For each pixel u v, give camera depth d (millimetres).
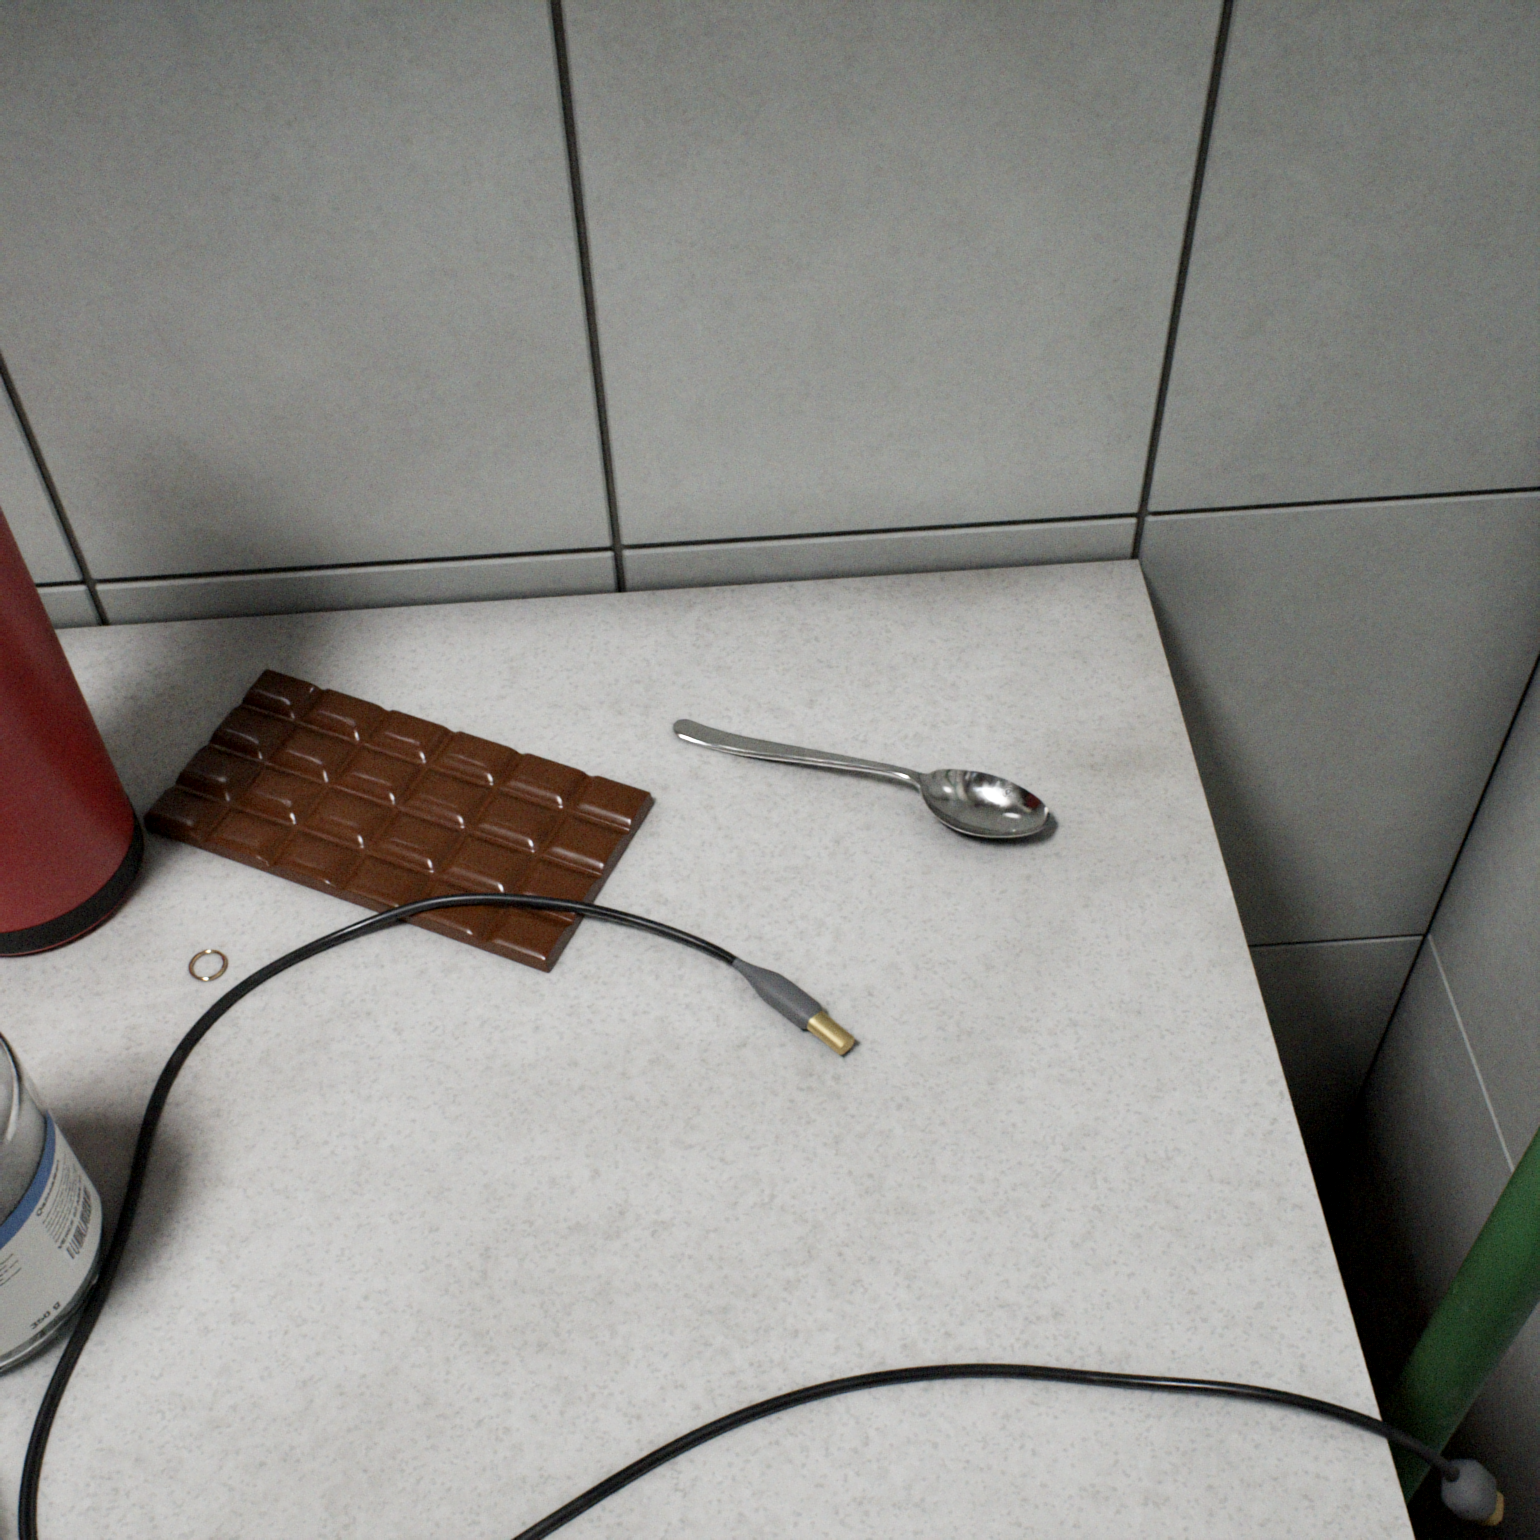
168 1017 631
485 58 582
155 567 732
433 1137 598
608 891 658
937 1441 531
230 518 715
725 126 604
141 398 671
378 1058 618
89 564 729
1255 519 746
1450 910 942
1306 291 665
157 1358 554
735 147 610
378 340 658
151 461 693
